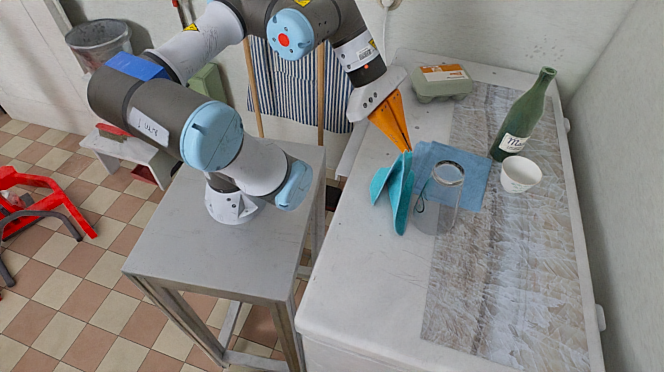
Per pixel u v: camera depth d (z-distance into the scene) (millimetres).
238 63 1509
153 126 348
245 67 1514
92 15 1552
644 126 768
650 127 747
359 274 647
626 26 941
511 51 1128
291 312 702
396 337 577
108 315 1397
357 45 523
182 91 359
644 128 767
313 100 1471
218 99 1554
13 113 2065
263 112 1602
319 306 606
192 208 744
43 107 1927
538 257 678
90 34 1470
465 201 754
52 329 1352
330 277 641
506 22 1068
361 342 573
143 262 661
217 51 464
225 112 350
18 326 1352
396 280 642
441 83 925
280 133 1761
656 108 742
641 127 778
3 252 1552
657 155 705
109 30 1494
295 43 442
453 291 629
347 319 594
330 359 697
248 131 1824
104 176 1856
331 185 1870
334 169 1836
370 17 1187
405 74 609
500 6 1040
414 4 1113
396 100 595
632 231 723
